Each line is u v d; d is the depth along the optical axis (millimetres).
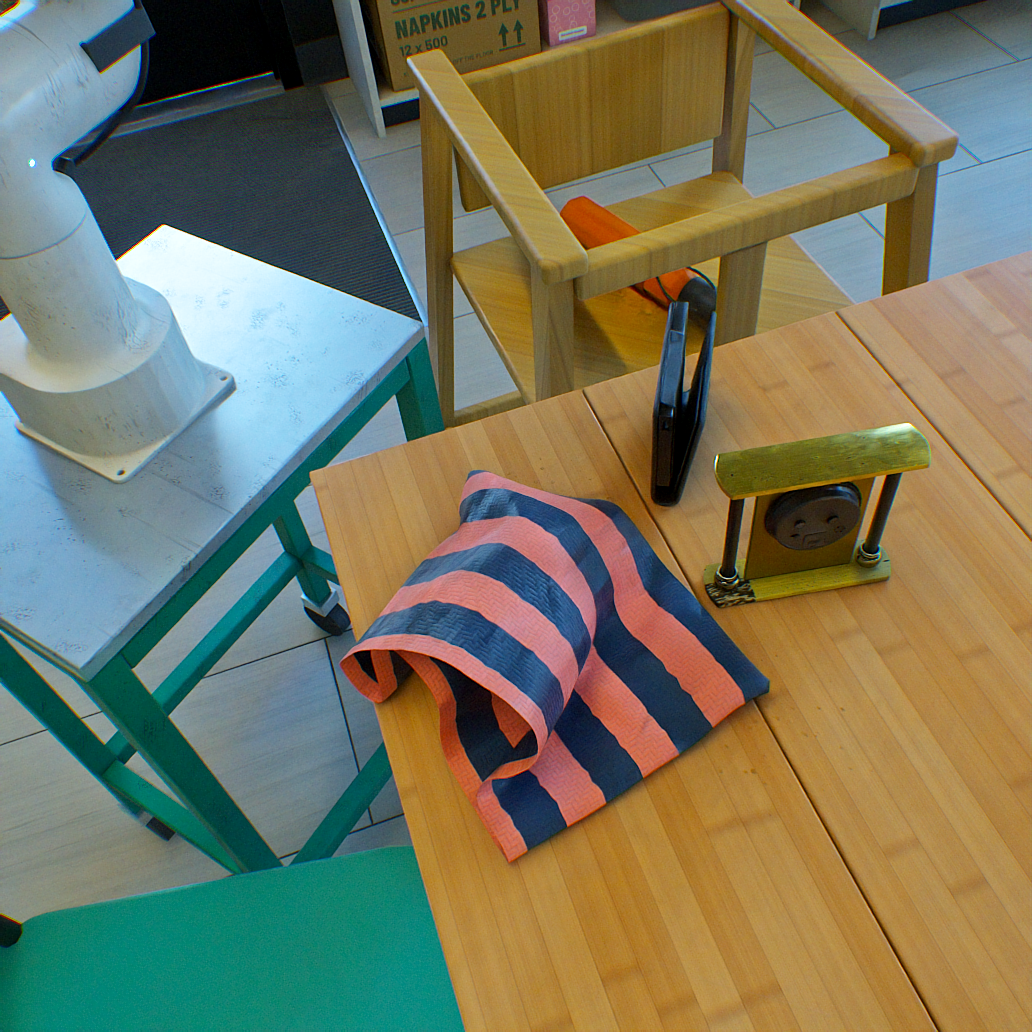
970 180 2022
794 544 551
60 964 775
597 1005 462
